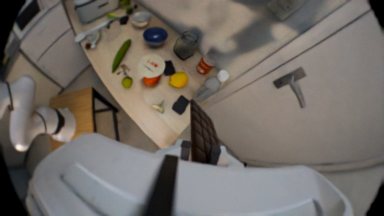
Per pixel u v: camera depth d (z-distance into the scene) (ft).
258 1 0.792
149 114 1.393
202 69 1.614
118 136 2.740
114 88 1.290
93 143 0.192
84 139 0.189
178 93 1.603
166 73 1.555
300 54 0.890
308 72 0.929
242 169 0.215
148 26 1.705
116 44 1.418
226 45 1.510
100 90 3.111
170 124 1.459
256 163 3.508
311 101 1.093
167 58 1.677
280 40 0.958
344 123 0.726
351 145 0.644
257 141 2.672
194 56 1.867
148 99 1.433
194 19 1.477
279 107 1.593
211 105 2.974
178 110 1.490
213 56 1.497
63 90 2.426
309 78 0.959
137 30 1.608
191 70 1.773
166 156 0.225
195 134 0.430
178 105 1.506
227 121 2.991
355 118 0.525
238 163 0.273
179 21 1.661
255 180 0.178
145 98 1.421
